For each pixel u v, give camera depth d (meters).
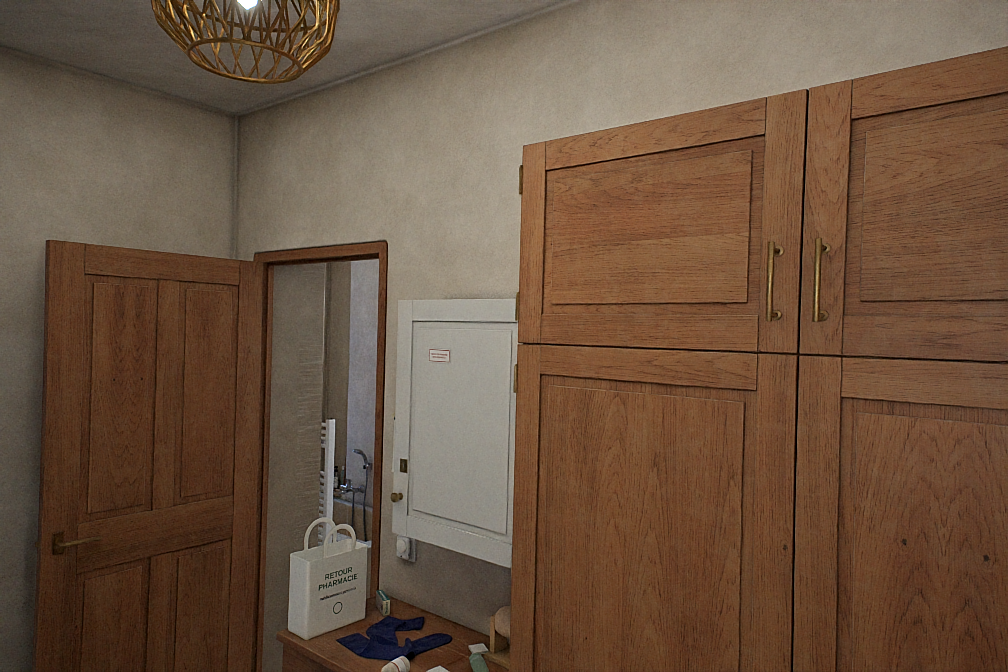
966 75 1.025
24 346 2.601
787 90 1.633
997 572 0.997
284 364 3.255
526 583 1.528
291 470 3.300
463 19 2.164
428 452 2.088
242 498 3.014
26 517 2.623
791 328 1.173
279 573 3.267
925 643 1.052
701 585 1.273
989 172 1.007
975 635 1.014
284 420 3.263
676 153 1.318
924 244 1.056
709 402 1.266
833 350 1.131
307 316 3.345
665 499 1.319
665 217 1.326
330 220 2.761
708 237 1.270
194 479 2.850
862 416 1.106
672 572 1.309
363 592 2.294
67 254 2.478
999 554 0.996
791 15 1.631
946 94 1.040
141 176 2.901
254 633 3.133
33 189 2.612
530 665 1.519
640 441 1.354
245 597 3.040
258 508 3.128
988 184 1.008
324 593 2.182
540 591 1.512
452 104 2.333
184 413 2.811
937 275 1.045
